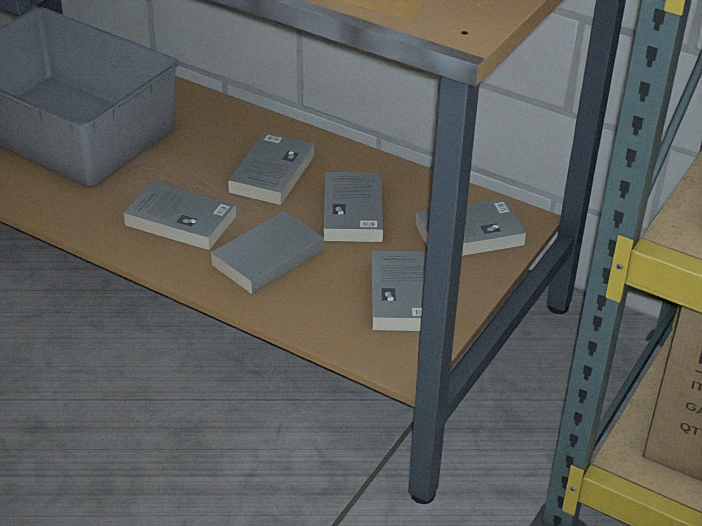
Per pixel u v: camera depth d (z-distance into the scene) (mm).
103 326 2452
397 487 2160
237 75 2748
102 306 2496
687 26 2115
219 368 2370
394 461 2205
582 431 1929
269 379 2351
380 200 2375
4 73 2624
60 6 2839
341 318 2163
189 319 2473
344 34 1591
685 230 1724
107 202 2399
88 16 2899
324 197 2427
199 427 2255
